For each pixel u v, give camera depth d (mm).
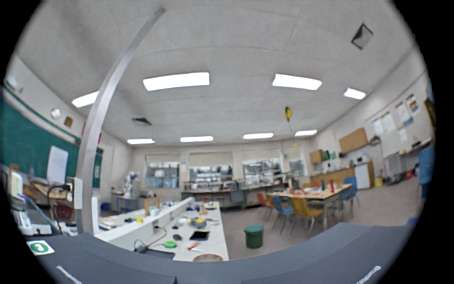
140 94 2404
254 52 1716
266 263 158
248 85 2446
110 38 1121
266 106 3181
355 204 1625
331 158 4376
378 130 2023
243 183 5322
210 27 1327
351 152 3291
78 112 2469
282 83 2257
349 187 1436
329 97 2694
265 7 1024
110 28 984
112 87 518
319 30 1141
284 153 5705
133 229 535
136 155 5689
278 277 94
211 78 2238
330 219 1625
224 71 2091
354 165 2761
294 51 1611
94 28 860
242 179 5390
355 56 1305
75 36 779
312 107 3210
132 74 1871
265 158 5837
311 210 1637
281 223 2385
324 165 4885
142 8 905
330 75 1960
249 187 4928
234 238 2023
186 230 910
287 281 80
